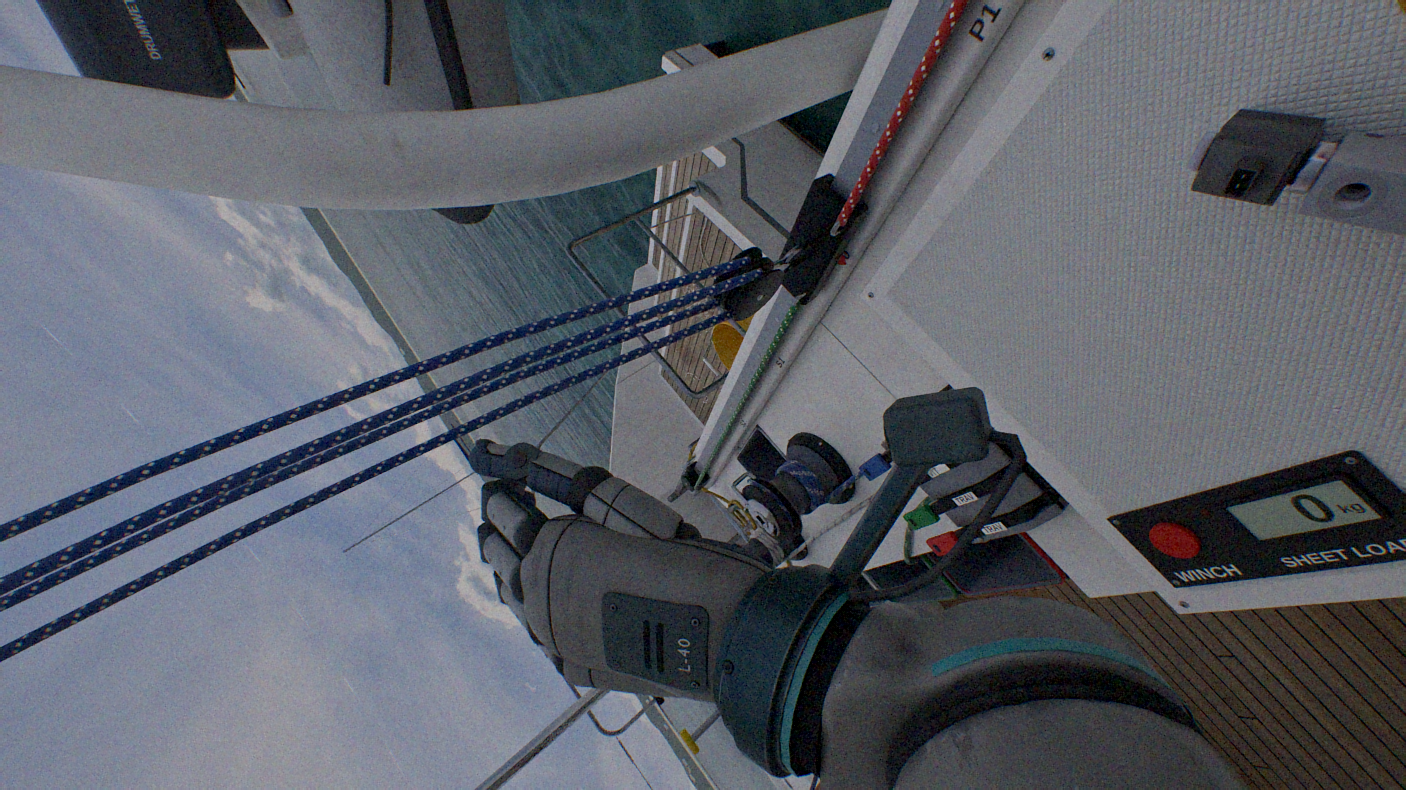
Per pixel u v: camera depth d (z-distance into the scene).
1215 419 0.355
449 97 1.012
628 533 0.184
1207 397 0.352
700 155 2.341
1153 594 1.389
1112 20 0.288
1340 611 1.034
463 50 0.961
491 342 0.404
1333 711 1.145
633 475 3.226
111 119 0.406
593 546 0.181
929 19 0.359
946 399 0.131
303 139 0.428
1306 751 1.250
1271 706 1.269
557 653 0.194
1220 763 0.092
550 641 0.190
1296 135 0.230
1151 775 0.085
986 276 0.439
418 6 0.856
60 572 0.344
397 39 0.885
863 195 0.511
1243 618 1.216
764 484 0.853
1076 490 0.481
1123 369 0.389
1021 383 0.467
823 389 0.793
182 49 1.113
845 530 0.980
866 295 0.562
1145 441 0.404
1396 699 1.023
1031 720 0.100
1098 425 0.429
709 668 0.167
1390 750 1.081
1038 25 0.350
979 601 0.135
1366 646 1.024
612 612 0.174
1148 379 0.378
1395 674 1.003
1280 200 0.272
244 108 0.427
